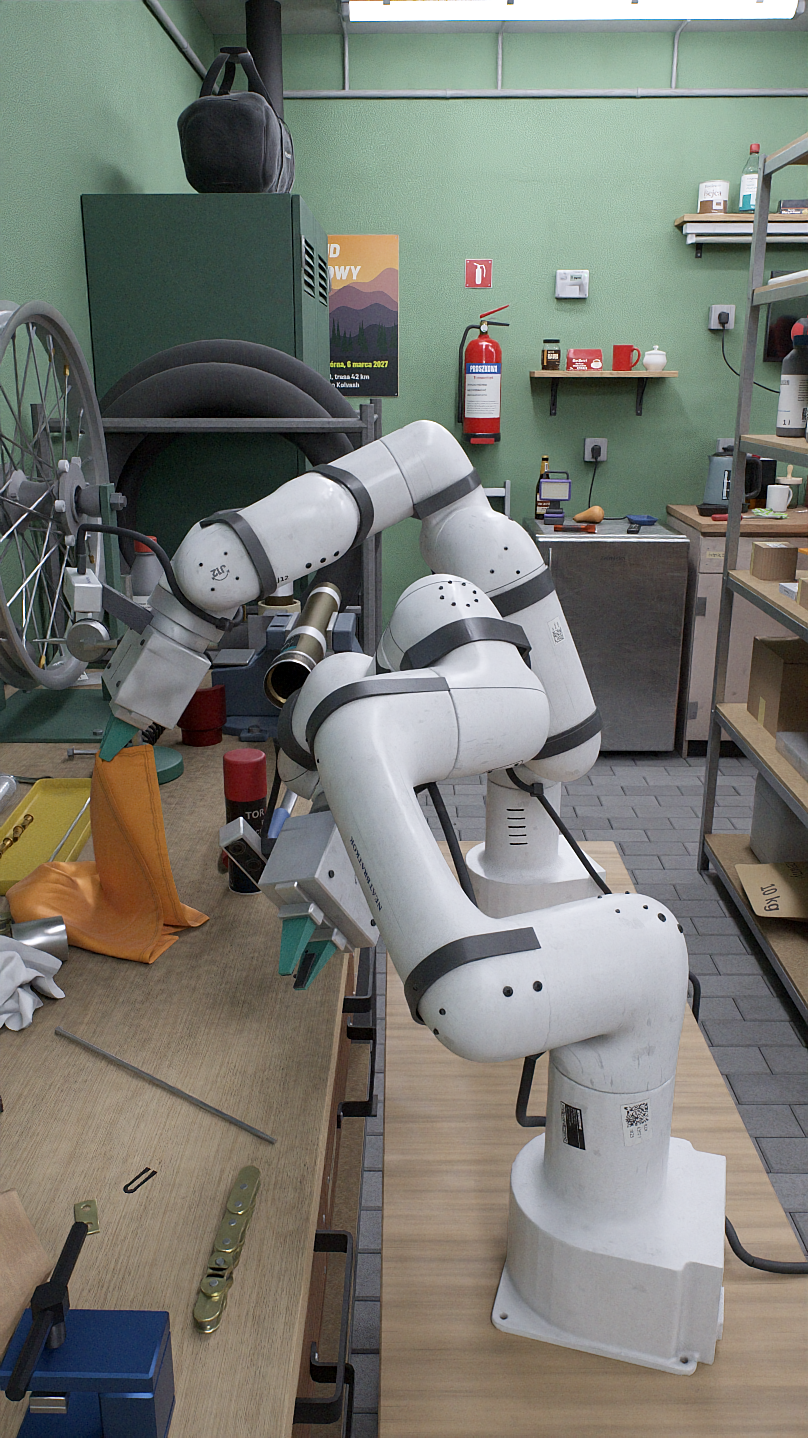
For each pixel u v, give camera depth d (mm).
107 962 1017
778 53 4032
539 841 1175
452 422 4435
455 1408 660
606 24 3934
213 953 1033
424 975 624
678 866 3316
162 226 2494
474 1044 615
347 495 1001
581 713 1038
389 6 3585
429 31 4017
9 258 2057
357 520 1031
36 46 2193
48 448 2141
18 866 1207
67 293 2397
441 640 790
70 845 1260
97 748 1593
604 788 3934
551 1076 704
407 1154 874
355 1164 1836
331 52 4062
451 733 742
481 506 1061
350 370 4382
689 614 4134
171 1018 929
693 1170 748
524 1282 722
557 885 1171
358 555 2214
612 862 1393
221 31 4020
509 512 4422
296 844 918
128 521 2399
